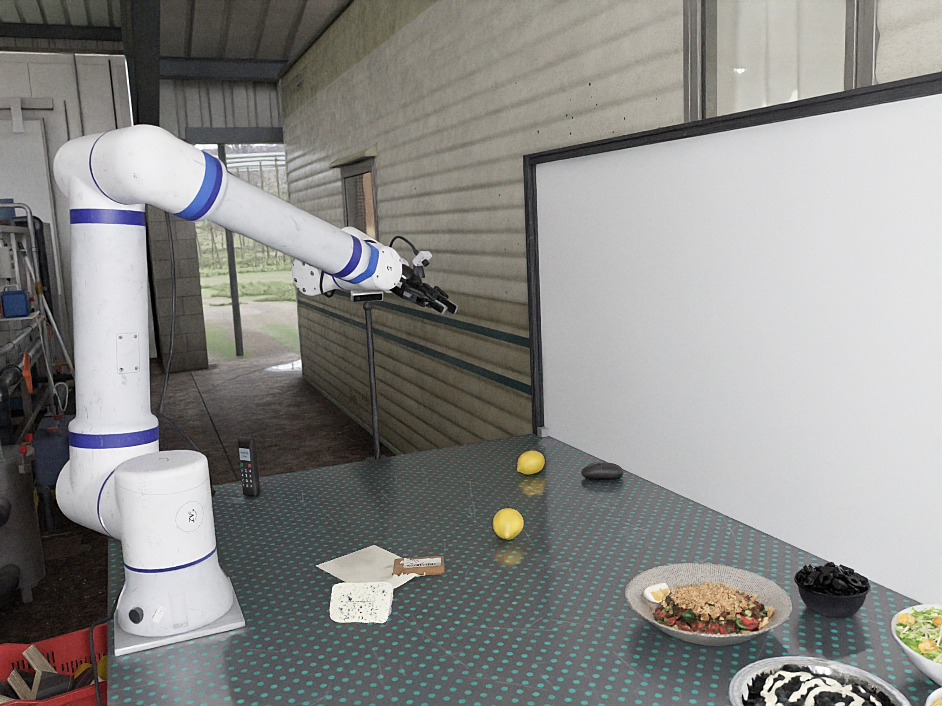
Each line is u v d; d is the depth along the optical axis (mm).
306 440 5704
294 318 13629
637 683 1221
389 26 4509
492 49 3317
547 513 1942
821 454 1597
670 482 2058
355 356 6022
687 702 1168
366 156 5203
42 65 9083
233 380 8149
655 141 1923
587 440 2412
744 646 1311
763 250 1682
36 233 6395
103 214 1475
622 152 2100
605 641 1346
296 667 1310
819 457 1602
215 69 8579
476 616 1451
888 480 1461
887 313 1427
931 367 1360
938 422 1358
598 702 1178
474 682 1244
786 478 1689
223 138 8722
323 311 6882
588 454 2407
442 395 4303
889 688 1105
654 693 1194
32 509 3348
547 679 1243
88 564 3705
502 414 3608
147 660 1353
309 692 1238
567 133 2825
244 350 10209
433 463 2389
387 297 5101
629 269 2125
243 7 7663
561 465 2312
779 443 1697
